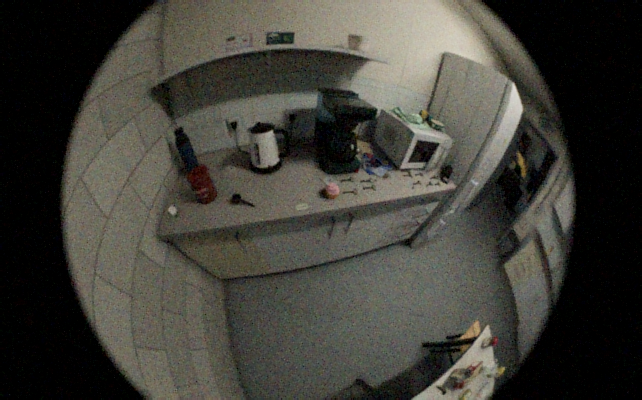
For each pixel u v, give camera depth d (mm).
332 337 1009
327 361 867
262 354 855
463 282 1267
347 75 772
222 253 796
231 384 514
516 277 856
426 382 588
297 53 620
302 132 1017
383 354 888
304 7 393
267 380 699
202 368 393
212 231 574
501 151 659
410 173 906
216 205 637
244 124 856
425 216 1195
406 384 634
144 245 392
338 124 681
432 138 761
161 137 543
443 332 931
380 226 1040
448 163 978
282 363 827
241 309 1080
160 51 258
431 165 890
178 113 621
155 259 448
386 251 1550
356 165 818
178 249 666
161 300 394
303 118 941
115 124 180
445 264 1441
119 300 149
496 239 1666
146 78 268
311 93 825
